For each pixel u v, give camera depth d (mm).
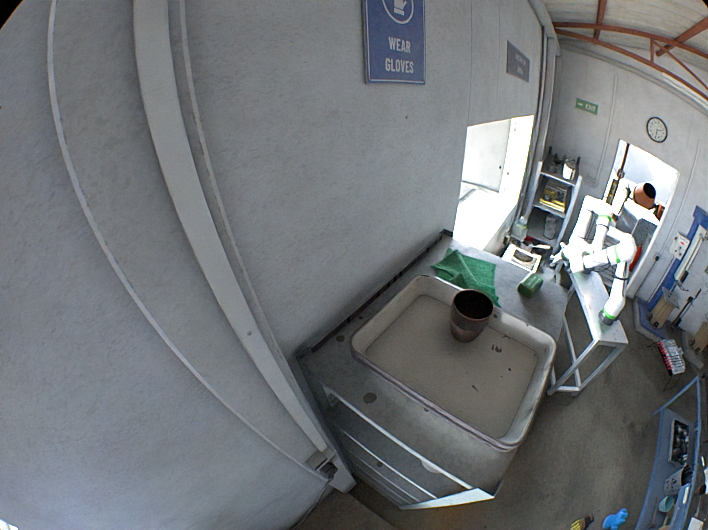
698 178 1189
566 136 2436
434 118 572
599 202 1630
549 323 562
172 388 328
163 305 212
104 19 55
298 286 471
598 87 1746
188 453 391
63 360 173
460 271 690
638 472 1067
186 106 154
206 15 155
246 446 536
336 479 1046
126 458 271
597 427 1584
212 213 220
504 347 502
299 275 461
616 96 1634
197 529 488
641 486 941
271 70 255
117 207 146
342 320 588
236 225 327
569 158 2113
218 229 232
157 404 311
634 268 2819
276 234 386
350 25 289
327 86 327
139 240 172
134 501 288
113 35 71
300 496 1038
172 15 96
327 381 498
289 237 408
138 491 296
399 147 520
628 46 1073
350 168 443
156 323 211
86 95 84
